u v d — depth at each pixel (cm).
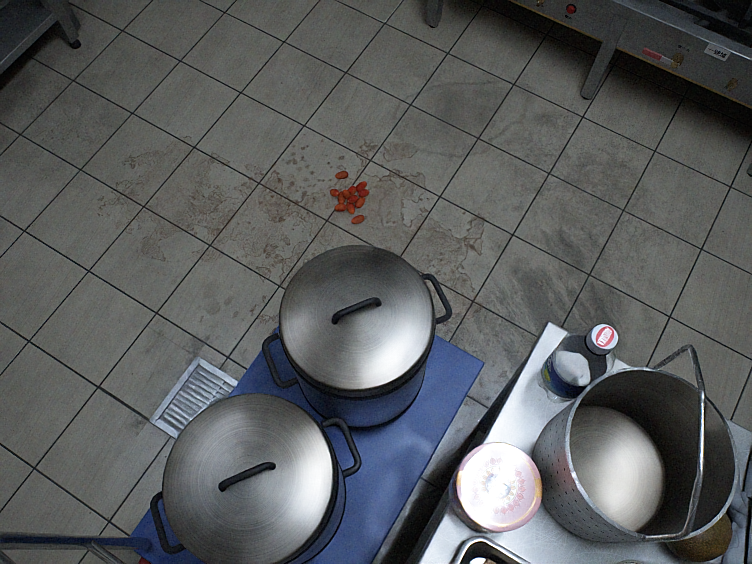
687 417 84.0
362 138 211.3
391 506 153.1
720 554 85.4
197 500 112.0
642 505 92.4
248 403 118.8
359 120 214.0
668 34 180.9
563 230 199.1
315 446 115.9
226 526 110.4
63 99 216.4
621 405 94.6
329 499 112.8
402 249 196.3
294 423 117.4
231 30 228.0
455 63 223.1
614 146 210.7
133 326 186.6
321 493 112.9
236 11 231.3
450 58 223.9
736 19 195.8
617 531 75.8
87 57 223.2
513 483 84.6
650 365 183.1
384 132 212.3
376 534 150.8
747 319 188.5
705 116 215.4
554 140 211.5
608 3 183.0
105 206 201.3
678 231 199.2
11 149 208.9
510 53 224.9
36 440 174.3
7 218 199.5
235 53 224.2
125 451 173.3
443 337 185.9
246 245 196.5
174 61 222.7
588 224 199.9
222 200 202.3
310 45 225.7
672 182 205.7
